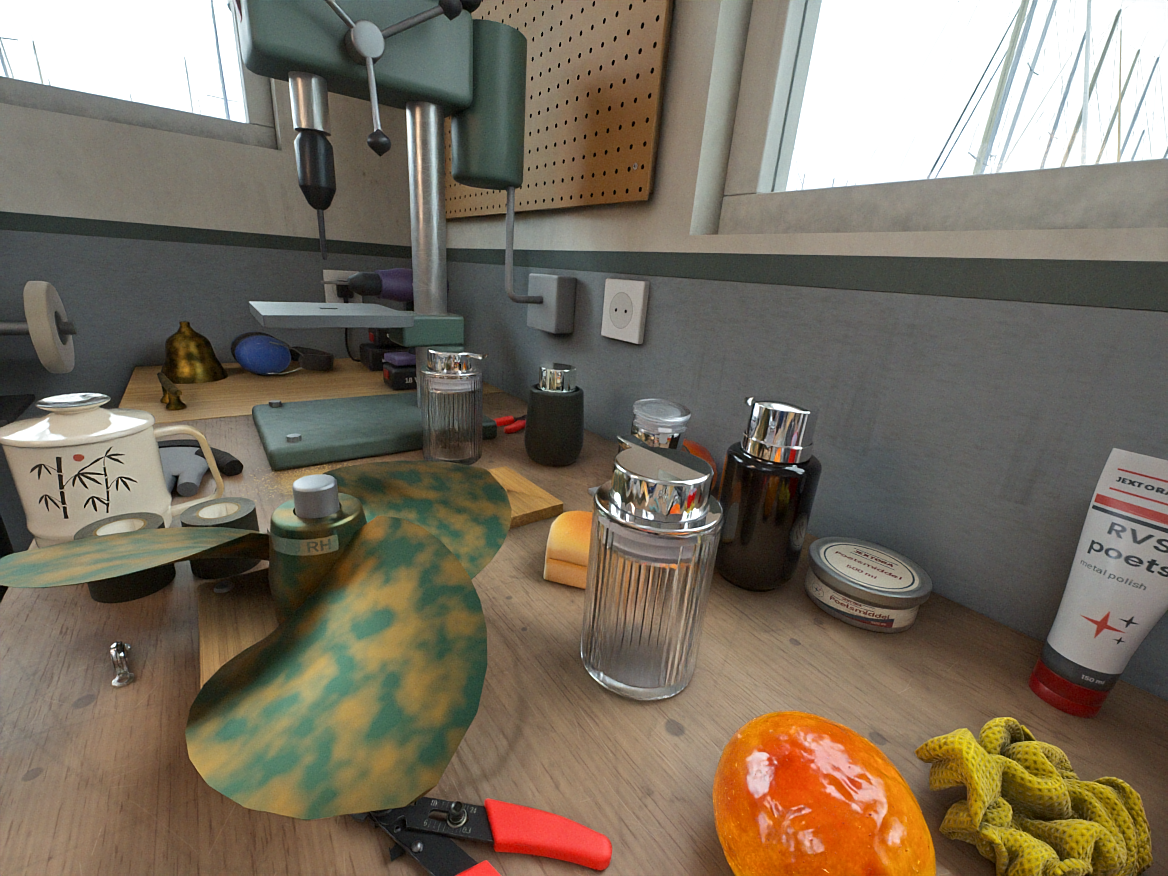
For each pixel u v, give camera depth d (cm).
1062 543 37.5
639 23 59.9
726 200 62.1
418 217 68.3
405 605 25.8
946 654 37.0
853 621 39.2
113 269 97.8
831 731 22.2
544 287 81.5
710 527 27.6
